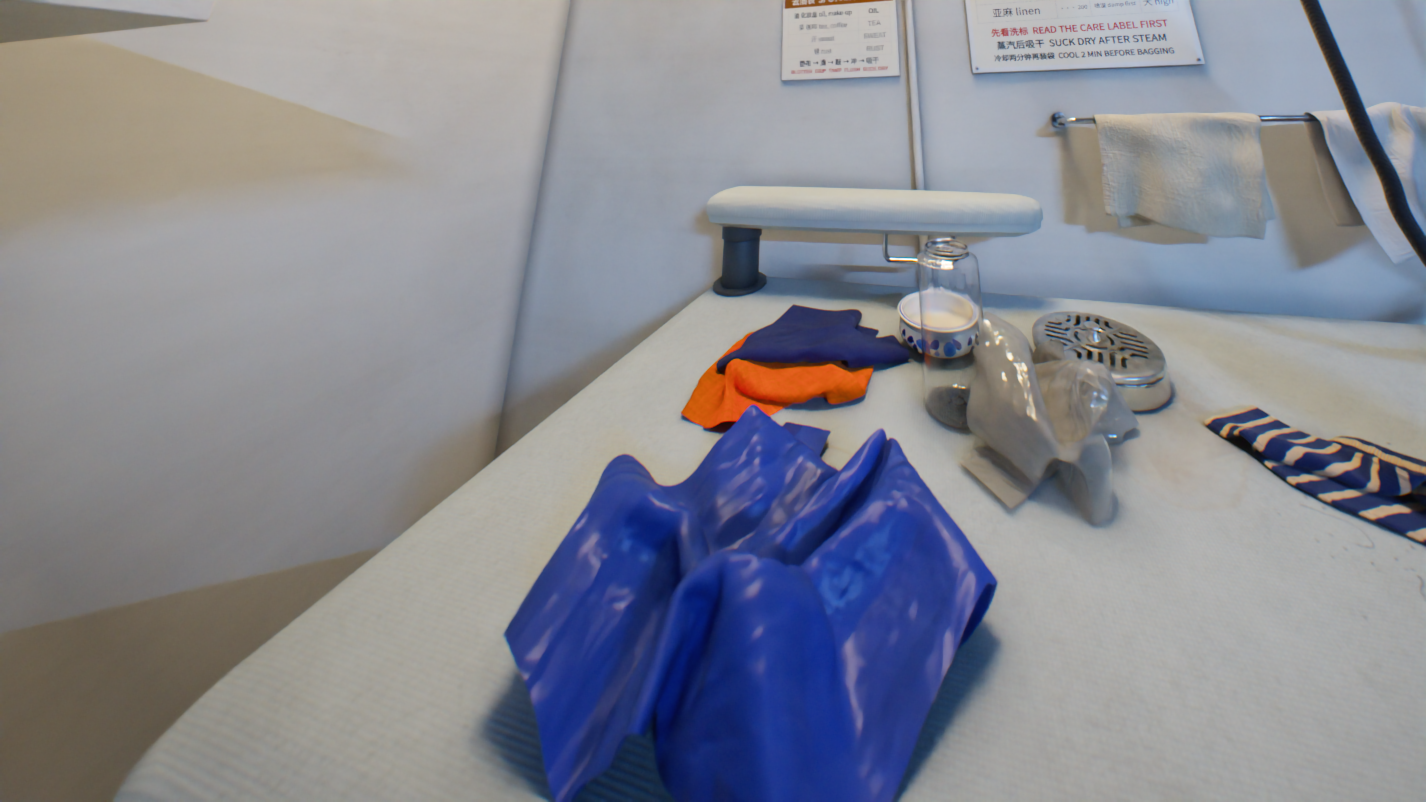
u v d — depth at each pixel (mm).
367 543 695
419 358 781
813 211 723
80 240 486
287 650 258
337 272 686
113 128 511
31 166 463
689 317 657
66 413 471
